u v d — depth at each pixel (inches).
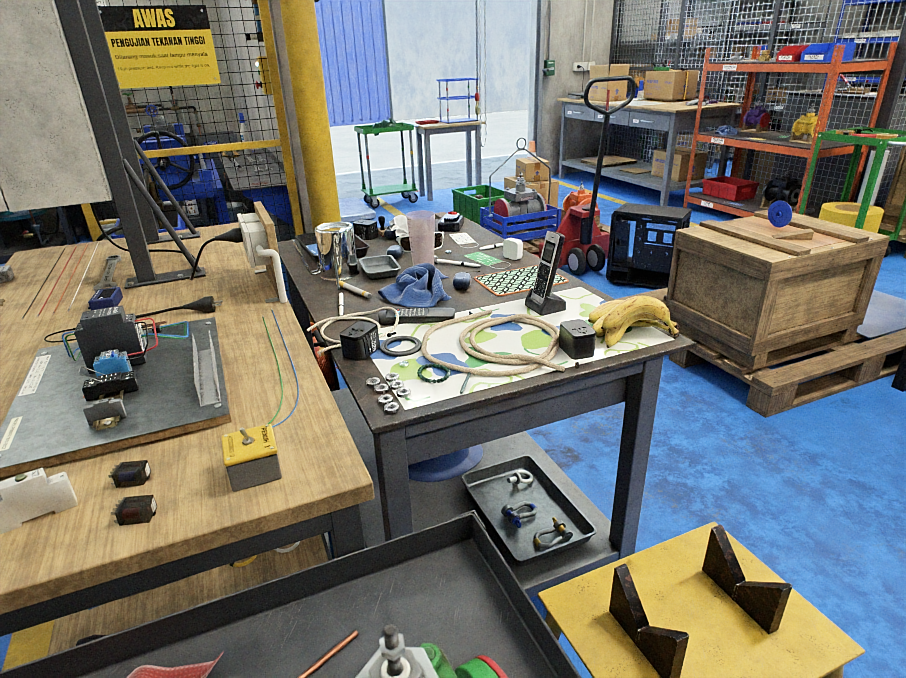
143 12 92.15
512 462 69.25
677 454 83.58
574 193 166.99
